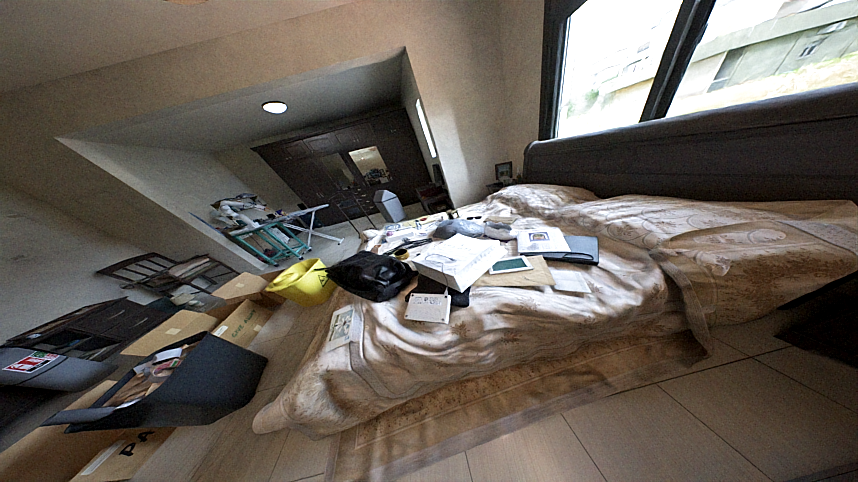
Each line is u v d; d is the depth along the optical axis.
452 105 1.906
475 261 0.785
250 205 2.442
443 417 0.702
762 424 0.524
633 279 0.610
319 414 0.568
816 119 0.552
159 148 2.961
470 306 0.638
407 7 1.451
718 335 0.734
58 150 1.619
